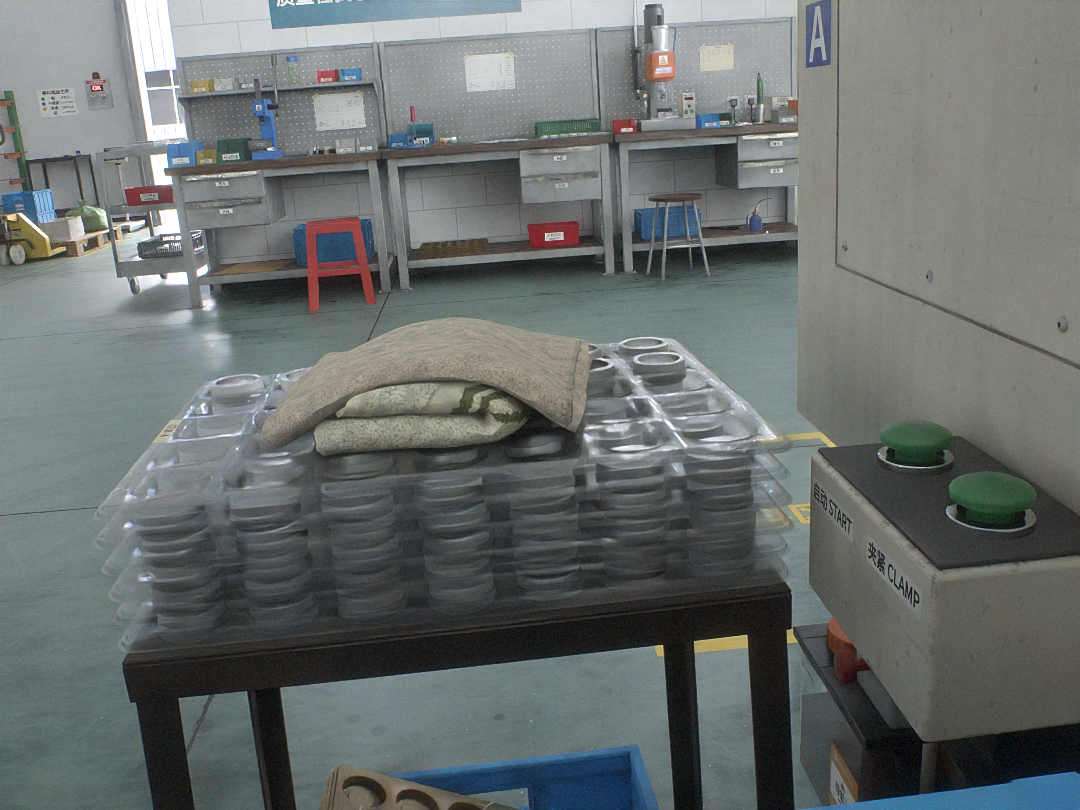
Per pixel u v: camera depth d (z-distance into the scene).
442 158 5.519
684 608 0.592
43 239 8.558
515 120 6.030
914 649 0.460
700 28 5.952
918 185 0.632
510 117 6.023
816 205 0.829
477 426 0.590
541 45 5.916
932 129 0.605
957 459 0.557
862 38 0.699
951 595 0.437
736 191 6.282
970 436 0.591
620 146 5.560
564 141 5.506
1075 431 0.480
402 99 5.948
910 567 0.458
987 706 0.455
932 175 0.611
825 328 0.833
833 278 0.804
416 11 5.841
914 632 0.459
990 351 0.558
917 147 0.628
